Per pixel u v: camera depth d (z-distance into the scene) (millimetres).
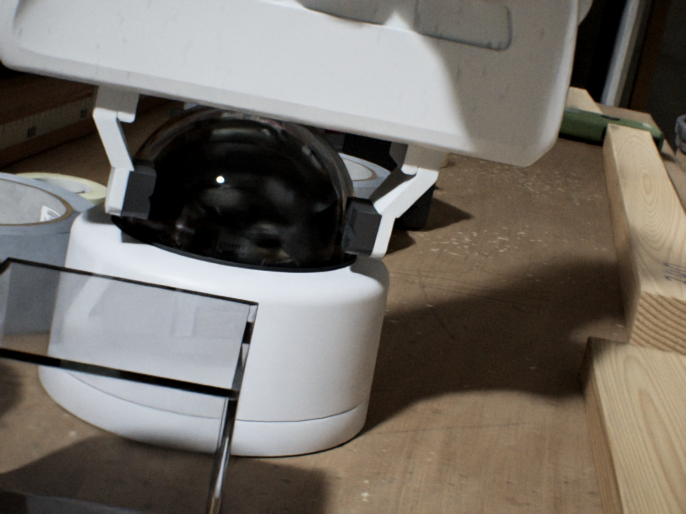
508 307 735
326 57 444
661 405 553
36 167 852
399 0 444
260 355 463
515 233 929
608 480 485
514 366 634
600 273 858
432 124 459
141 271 461
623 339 716
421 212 870
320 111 450
